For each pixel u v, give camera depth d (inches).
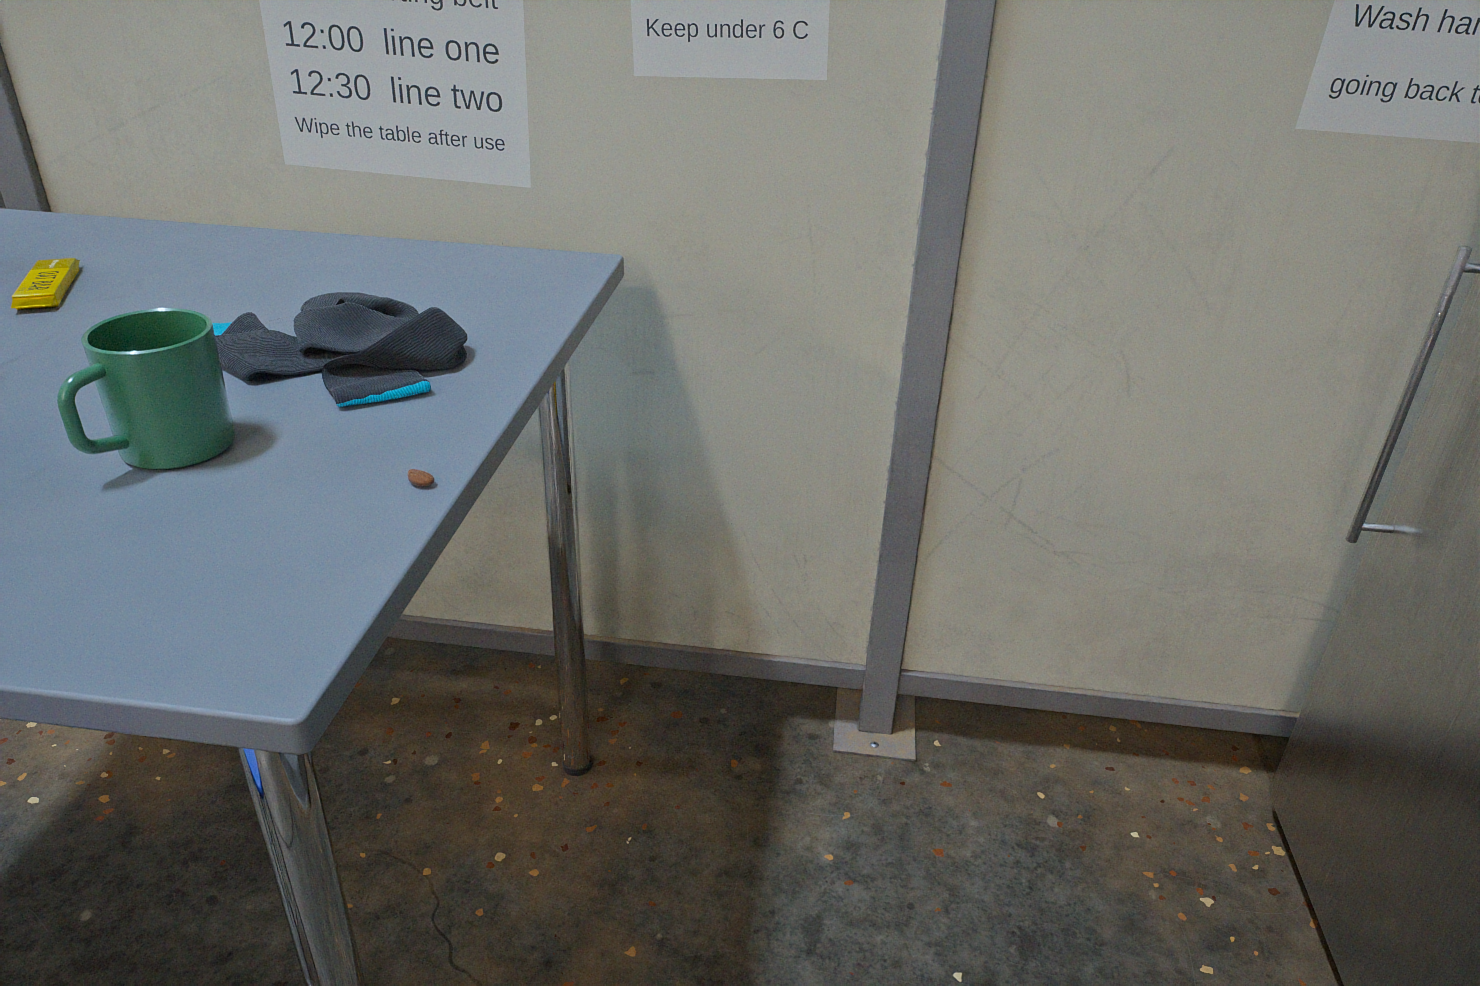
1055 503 54.07
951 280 48.38
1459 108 42.69
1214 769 61.30
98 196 52.32
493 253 46.78
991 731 63.37
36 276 41.13
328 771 58.99
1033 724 64.00
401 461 30.99
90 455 30.71
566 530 51.05
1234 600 55.60
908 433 52.54
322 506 28.79
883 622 58.54
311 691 22.58
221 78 48.57
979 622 58.38
